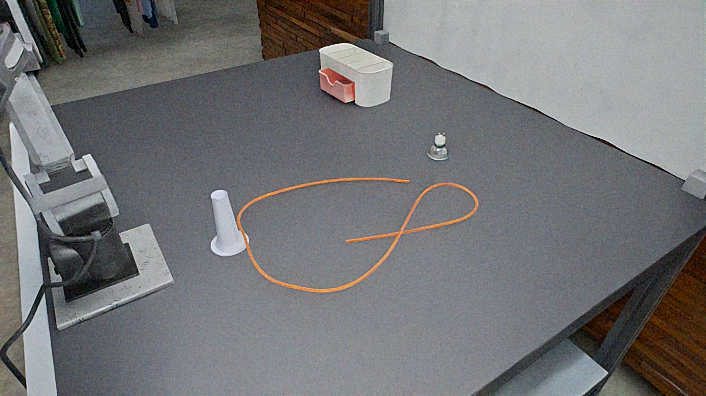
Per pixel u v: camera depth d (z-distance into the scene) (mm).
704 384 1143
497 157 949
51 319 613
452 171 906
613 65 929
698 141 840
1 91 283
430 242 738
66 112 1112
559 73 1042
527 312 624
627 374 1381
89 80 3196
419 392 530
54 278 661
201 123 1067
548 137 1017
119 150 968
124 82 3169
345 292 653
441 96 1192
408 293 651
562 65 1029
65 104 1148
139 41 3878
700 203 823
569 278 675
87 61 3494
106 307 619
